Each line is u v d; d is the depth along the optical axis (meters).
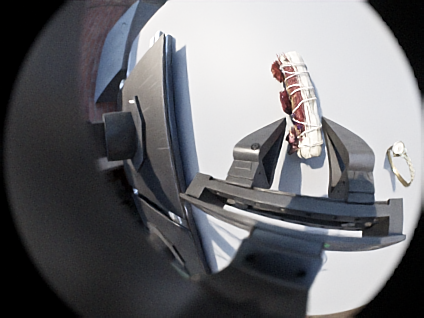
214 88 0.179
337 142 0.056
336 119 0.094
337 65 0.073
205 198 0.088
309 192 0.128
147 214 0.374
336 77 0.080
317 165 0.118
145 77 0.213
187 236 0.234
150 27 0.260
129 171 0.386
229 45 0.146
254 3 0.095
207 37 0.161
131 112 0.260
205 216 0.253
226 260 0.252
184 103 0.222
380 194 0.054
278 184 0.152
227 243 0.233
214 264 0.290
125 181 4.014
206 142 0.209
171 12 0.193
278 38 0.105
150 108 0.214
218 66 0.166
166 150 0.203
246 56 0.138
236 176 0.078
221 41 0.151
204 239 0.279
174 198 0.222
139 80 0.232
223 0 0.117
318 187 0.119
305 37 0.083
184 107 0.223
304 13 0.064
